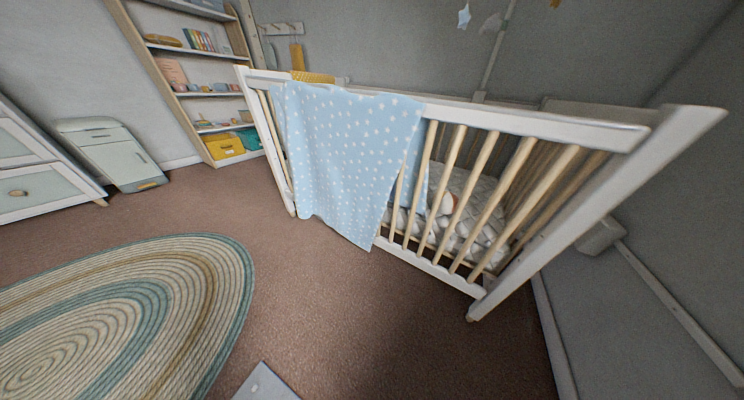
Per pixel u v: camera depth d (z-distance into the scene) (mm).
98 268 826
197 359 600
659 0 582
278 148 879
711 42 552
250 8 1422
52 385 528
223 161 1770
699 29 573
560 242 409
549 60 766
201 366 587
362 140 562
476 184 937
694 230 439
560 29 711
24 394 510
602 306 581
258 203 1335
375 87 1164
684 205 474
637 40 638
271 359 619
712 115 233
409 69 1062
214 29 1536
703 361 359
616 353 501
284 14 1304
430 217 589
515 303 859
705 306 382
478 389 600
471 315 726
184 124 1528
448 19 865
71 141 1047
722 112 229
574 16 680
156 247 944
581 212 360
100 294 738
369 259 1000
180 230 1059
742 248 363
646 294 484
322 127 626
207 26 1542
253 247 1002
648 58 644
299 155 767
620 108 359
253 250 985
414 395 576
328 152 677
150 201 1252
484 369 645
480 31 668
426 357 659
